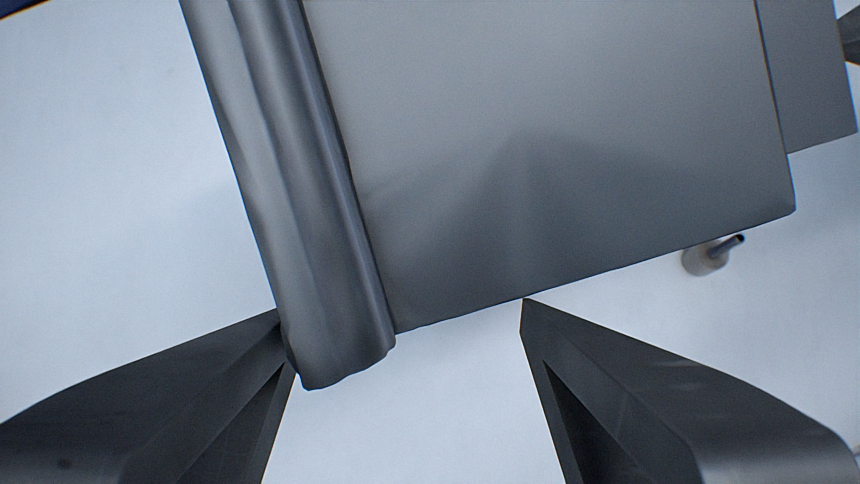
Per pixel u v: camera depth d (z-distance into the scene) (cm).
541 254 13.6
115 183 50.0
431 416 45.9
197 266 48.4
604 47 13.2
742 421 7.8
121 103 51.9
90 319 47.0
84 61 52.9
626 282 49.1
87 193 49.7
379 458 45.0
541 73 13.2
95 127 51.3
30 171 50.0
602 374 9.8
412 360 47.0
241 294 47.9
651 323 48.3
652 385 9.0
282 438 45.1
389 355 47.0
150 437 7.4
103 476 6.7
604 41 13.2
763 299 49.1
